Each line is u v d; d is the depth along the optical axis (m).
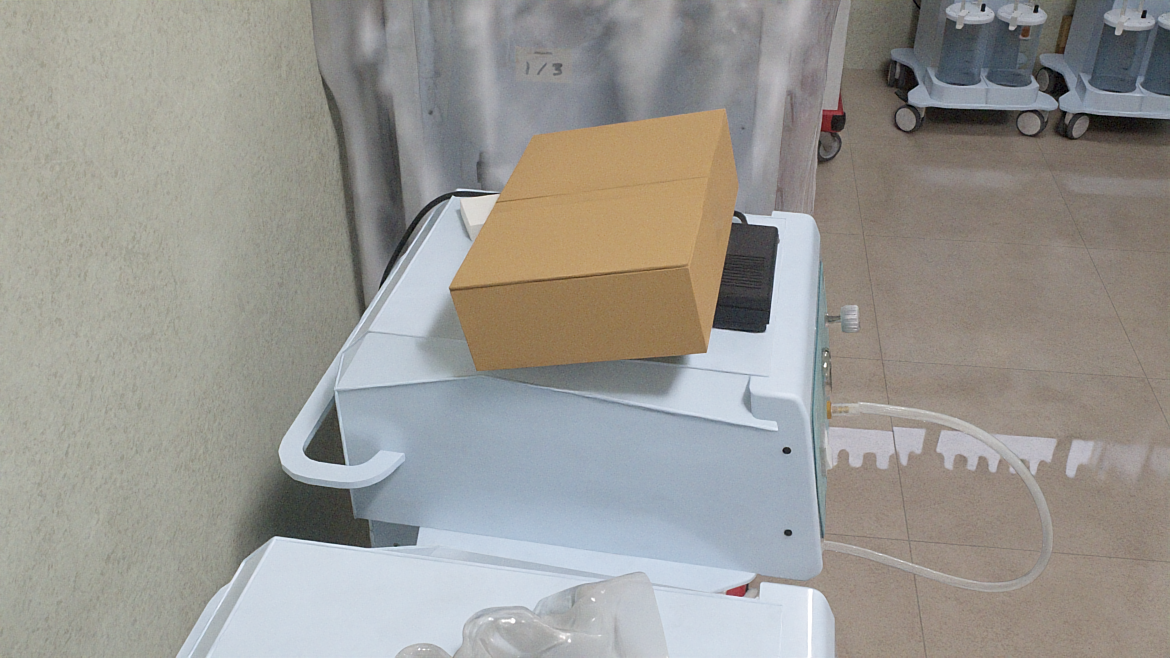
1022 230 3.216
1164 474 2.366
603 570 1.074
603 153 1.099
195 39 1.046
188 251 1.061
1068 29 3.982
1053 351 2.731
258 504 1.273
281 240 1.288
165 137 1.002
